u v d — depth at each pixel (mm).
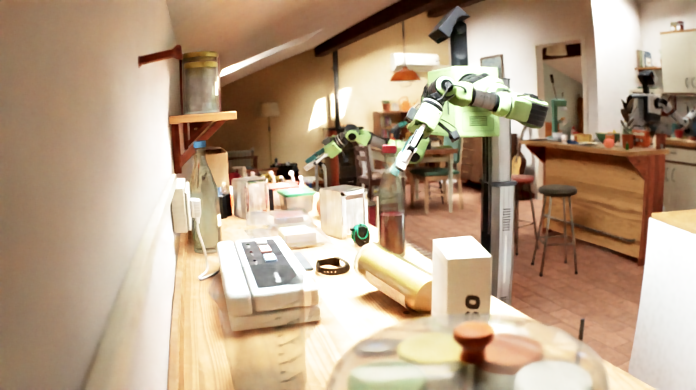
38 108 184
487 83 1678
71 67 242
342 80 7925
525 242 4441
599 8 5067
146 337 446
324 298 926
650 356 1838
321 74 7805
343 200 1344
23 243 156
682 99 4868
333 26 4613
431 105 1346
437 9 7868
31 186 172
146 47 659
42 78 189
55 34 206
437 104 1349
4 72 141
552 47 7169
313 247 1287
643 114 4283
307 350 713
